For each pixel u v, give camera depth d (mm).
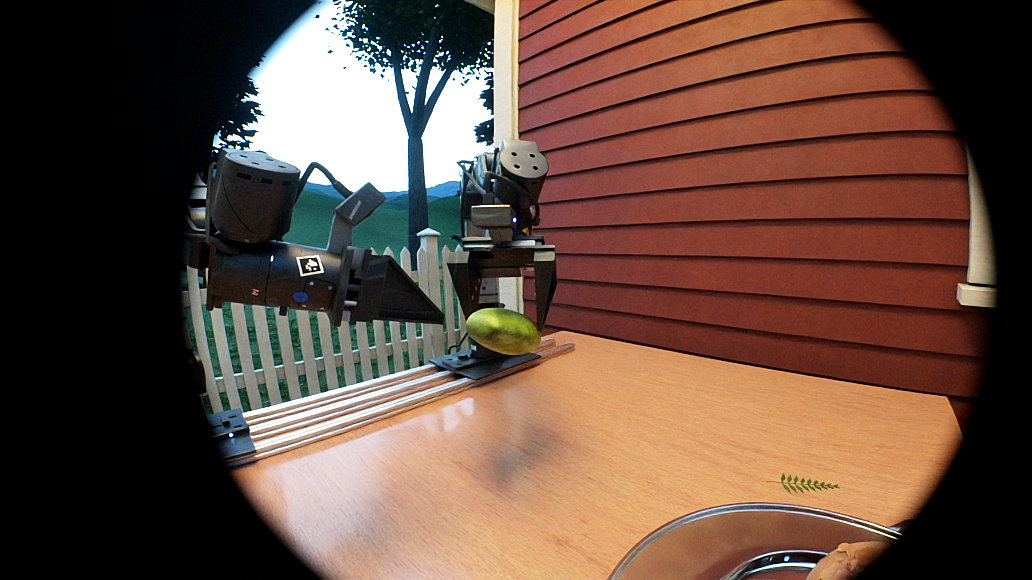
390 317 332
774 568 223
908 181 674
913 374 703
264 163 235
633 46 1036
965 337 628
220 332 1600
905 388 713
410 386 686
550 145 1286
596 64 1126
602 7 1080
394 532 332
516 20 1319
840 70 718
